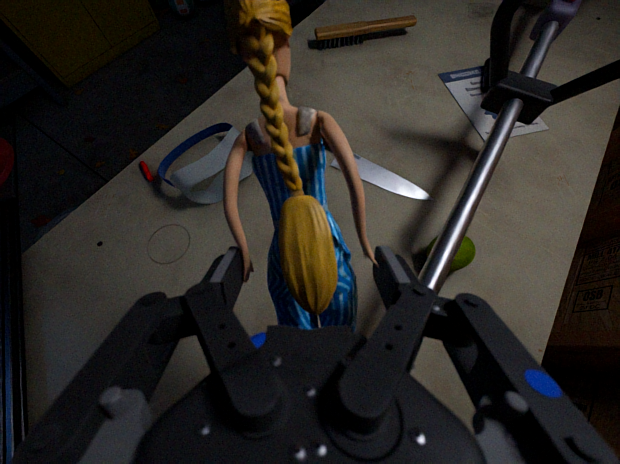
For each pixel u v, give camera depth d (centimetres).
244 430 5.9
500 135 33.7
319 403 6.5
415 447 5.7
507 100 36.9
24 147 152.0
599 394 51.2
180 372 34.2
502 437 6.4
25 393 33.4
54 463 5.5
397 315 8.5
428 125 51.1
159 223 43.8
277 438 5.9
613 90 53.5
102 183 138.9
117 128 156.1
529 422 6.3
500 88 36.4
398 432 5.9
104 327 36.9
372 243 41.0
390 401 6.1
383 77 57.5
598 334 48.9
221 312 8.8
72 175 142.0
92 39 169.6
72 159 146.9
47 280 40.1
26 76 146.4
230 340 7.7
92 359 7.7
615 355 46.5
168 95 167.1
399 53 60.9
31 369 34.9
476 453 5.6
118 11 172.9
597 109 51.4
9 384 32.4
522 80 36.2
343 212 43.5
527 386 6.8
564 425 5.9
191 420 6.2
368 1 70.9
